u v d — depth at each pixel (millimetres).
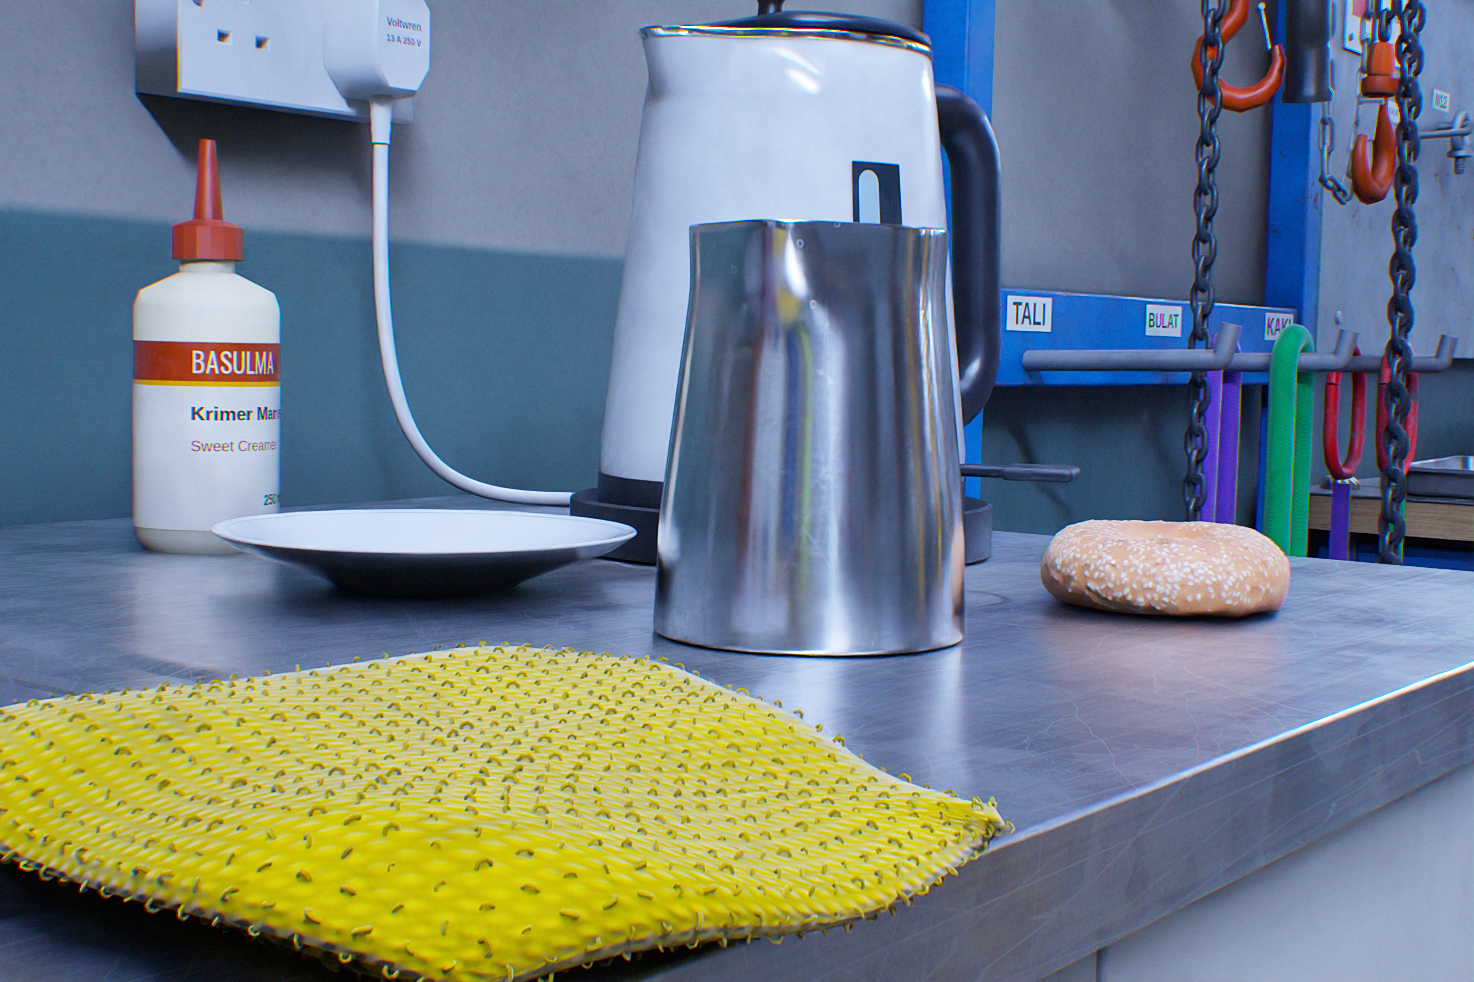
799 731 364
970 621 644
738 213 777
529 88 1138
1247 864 450
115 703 333
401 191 1064
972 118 900
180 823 285
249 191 983
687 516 578
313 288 1019
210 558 774
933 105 819
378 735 324
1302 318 1964
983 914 353
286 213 1002
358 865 266
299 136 1006
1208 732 464
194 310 778
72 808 299
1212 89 1463
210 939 289
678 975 283
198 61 908
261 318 793
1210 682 535
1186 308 1755
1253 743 453
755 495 563
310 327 1019
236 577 716
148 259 938
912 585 569
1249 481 2013
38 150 888
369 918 259
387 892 262
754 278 562
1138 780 411
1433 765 555
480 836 272
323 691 353
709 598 571
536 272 1152
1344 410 2217
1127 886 400
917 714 479
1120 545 666
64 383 905
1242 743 452
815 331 561
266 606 642
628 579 737
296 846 270
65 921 296
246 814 281
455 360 1104
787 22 777
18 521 891
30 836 294
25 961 277
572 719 348
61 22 893
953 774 412
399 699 353
